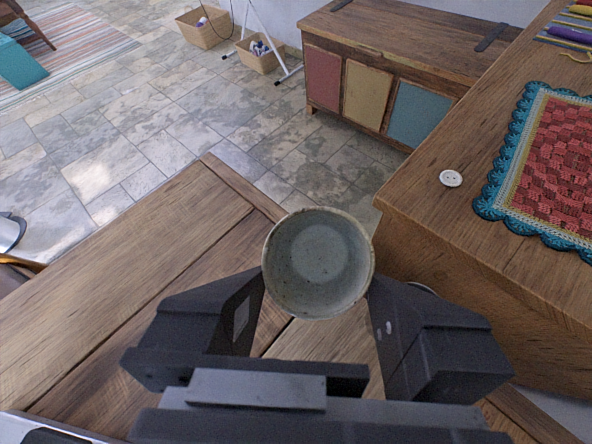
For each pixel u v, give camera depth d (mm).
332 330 287
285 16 1864
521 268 229
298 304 172
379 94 1168
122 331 307
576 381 288
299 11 1748
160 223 387
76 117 1877
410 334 94
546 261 230
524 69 381
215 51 2237
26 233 1344
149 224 387
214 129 1665
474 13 1118
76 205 1418
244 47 2031
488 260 235
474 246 243
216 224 377
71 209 1405
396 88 1083
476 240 246
